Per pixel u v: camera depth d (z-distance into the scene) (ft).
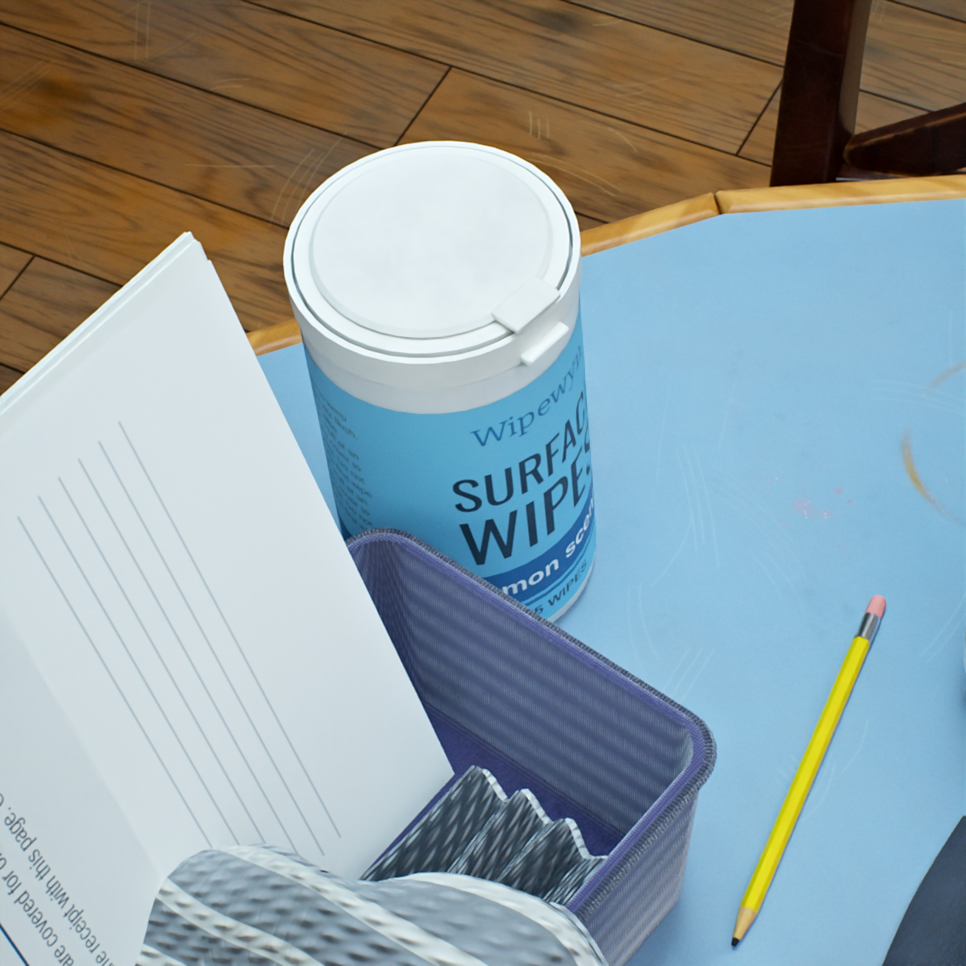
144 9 8.960
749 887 3.460
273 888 3.096
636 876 3.213
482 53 8.713
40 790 3.046
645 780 3.369
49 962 3.138
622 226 4.181
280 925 3.075
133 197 8.448
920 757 3.577
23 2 9.025
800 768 3.559
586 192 8.314
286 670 3.290
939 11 8.670
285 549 3.225
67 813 3.088
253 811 3.321
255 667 3.248
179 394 3.026
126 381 2.962
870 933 3.428
